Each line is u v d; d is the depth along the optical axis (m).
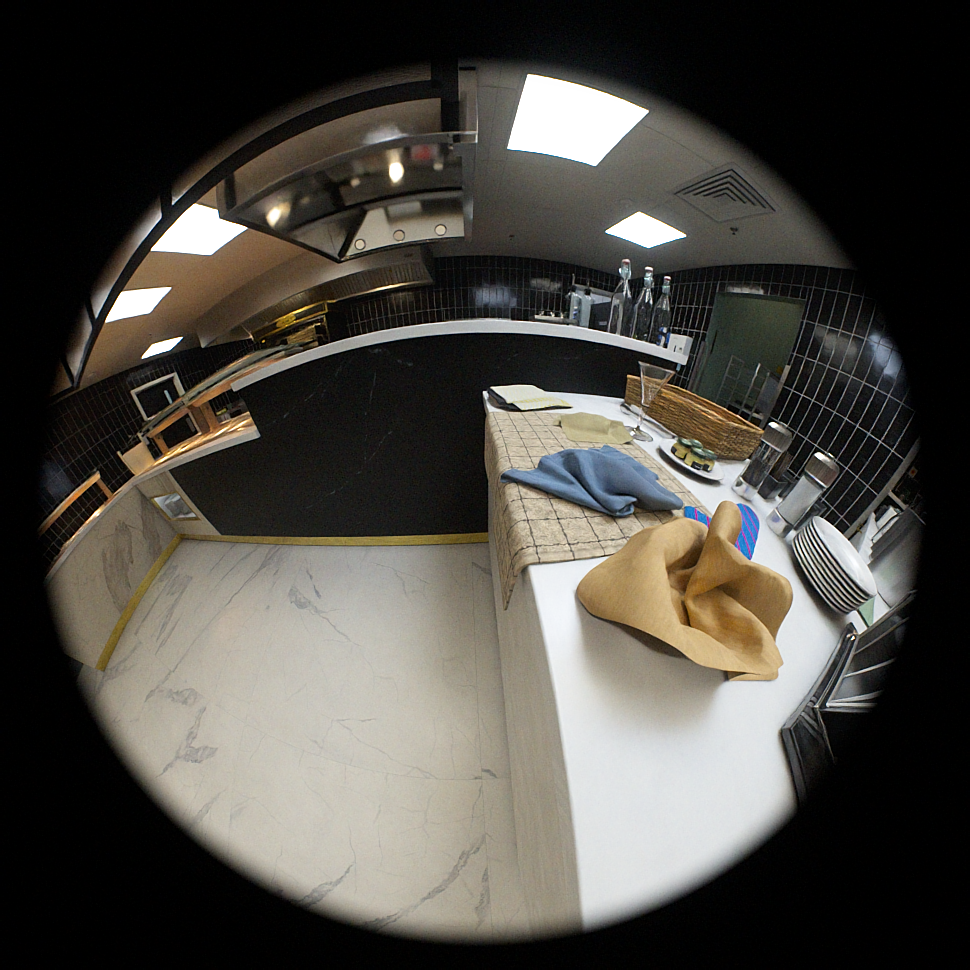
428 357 0.639
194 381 1.808
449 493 1.055
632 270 1.703
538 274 2.158
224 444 0.693
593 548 0.205
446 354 0.637
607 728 0.090
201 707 0.356
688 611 0.131
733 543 0.135
